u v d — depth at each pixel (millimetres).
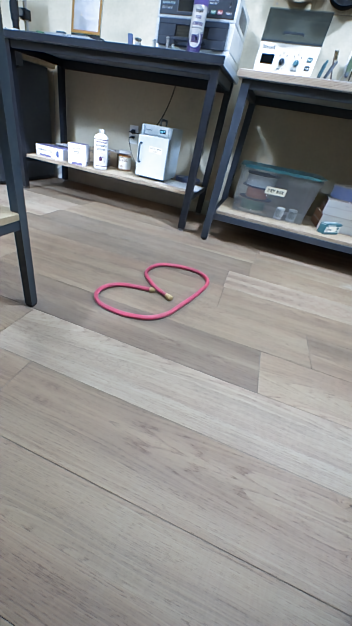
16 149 624
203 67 1286
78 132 2185
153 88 1854
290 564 439
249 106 1667
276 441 615
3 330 772
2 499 452
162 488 501
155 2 1629
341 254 1833
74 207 1798
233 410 666
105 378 688
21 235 729
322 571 437
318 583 424
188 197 1607
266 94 1526
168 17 1346
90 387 659
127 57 1371
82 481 491
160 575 405
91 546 420
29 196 1847
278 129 1731
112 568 403
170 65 1326
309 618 391
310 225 1622
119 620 363
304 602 404
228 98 1672
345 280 1465
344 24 1416
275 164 1831
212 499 499
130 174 1822
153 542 435
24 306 874
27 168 1929
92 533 433
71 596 374
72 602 370
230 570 421
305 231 1488
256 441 608
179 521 464
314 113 1583
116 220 1709
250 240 1785
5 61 535
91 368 707
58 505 456
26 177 1948
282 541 462
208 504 491
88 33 1536
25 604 362
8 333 766
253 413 668
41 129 2105
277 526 479
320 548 462
